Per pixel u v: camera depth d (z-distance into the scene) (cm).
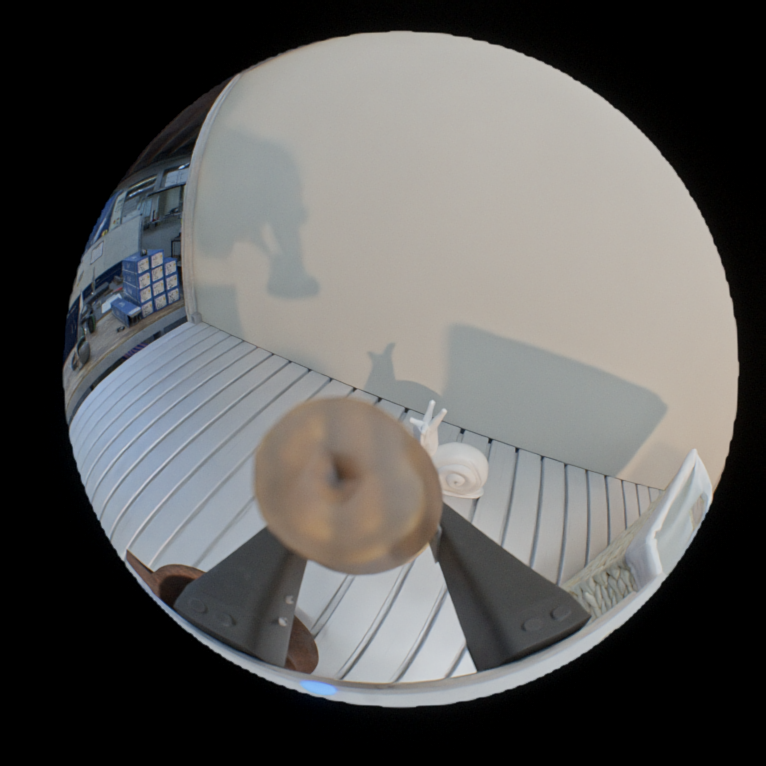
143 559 14.4
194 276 61.5
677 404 30.2
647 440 35.9
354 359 52.5
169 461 31.9
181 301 107.3
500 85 19.7
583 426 40.9
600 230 26.9
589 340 34.7
